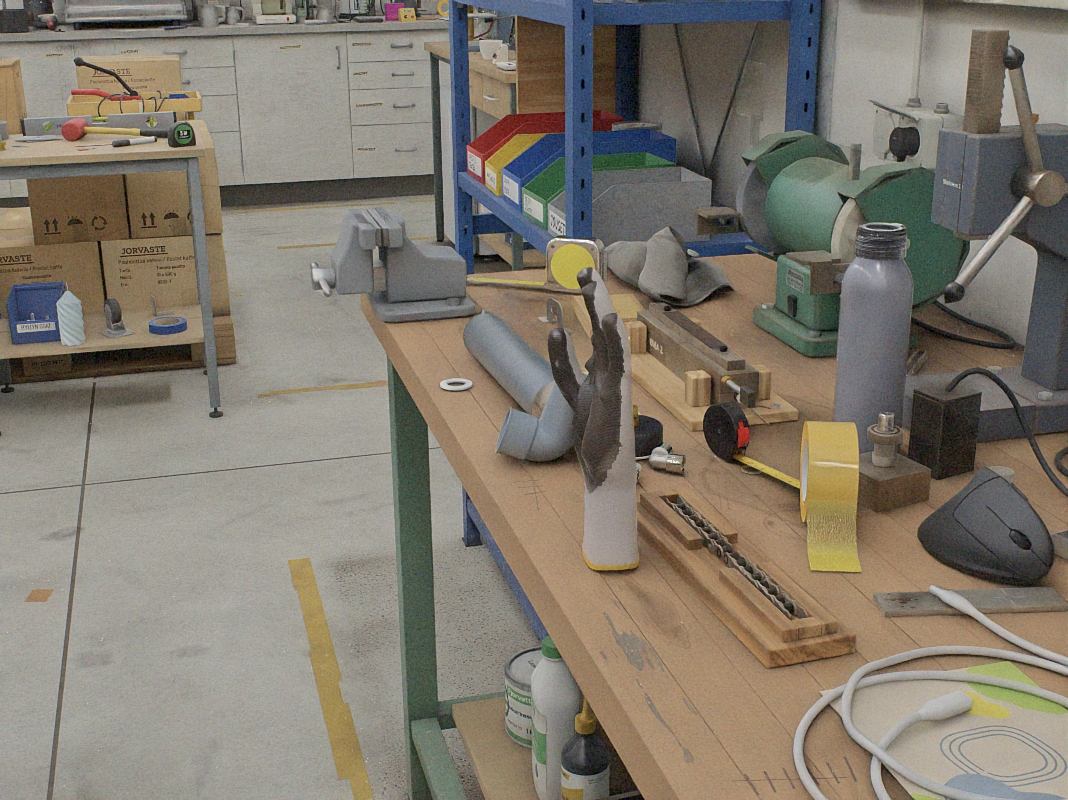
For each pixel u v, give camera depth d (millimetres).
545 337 1725
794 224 1655
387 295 1835
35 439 3901
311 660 2701
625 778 1978
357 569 3086
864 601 1042
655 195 2197
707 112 2607
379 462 3705
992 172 1290
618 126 2681
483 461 1324
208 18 6802
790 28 2132
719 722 885
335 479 3593
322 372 4465
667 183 2195
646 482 1270
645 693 918
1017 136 1285
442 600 2939
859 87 2032
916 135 1774
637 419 1333
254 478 3606
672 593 1057
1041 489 1244
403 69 7130
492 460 1326
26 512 3409
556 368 1090
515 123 2876
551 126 2758
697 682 932
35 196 4305
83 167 3745
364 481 3578
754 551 1090
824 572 1089
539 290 1947
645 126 2696
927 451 1270
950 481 1264
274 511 3399
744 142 2454
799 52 2110
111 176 4349
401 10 7069
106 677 2648
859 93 2034
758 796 810
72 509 3424
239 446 3831
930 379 1439
